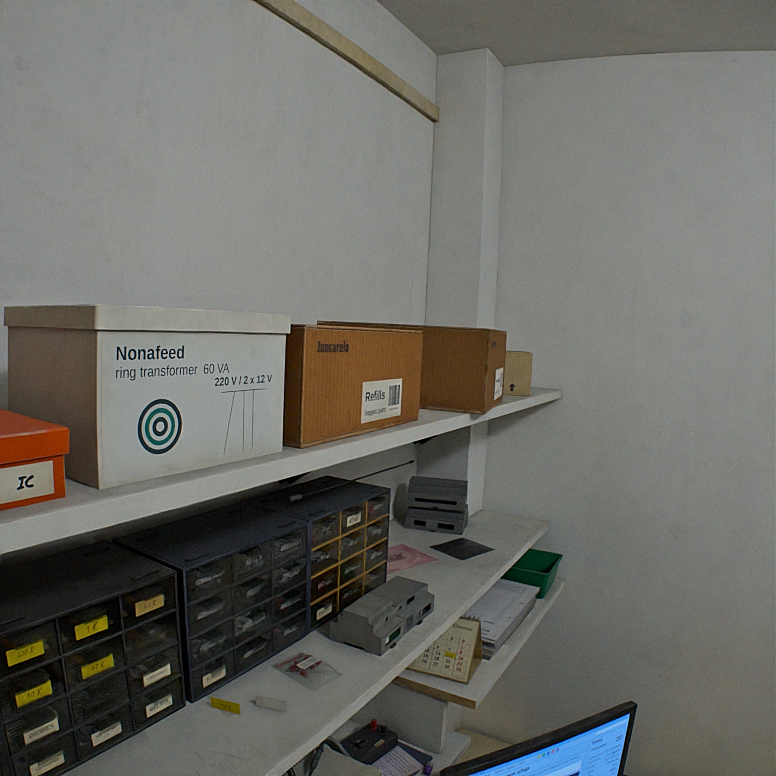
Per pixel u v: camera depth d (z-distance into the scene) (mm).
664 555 1388
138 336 425
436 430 842
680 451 1359
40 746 482
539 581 1379
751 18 1048
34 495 356
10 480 340
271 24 933
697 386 1331
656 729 1401
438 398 960
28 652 477
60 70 621
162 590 656
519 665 1597
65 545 706
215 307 913
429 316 1539
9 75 565
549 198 1483
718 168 1264
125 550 688
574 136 1435
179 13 762
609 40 1284
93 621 545
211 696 692
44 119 617
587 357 1463
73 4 614
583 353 1468
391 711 1052
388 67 1276
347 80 1147
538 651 1567
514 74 1499
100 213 711
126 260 757
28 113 597
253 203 960
